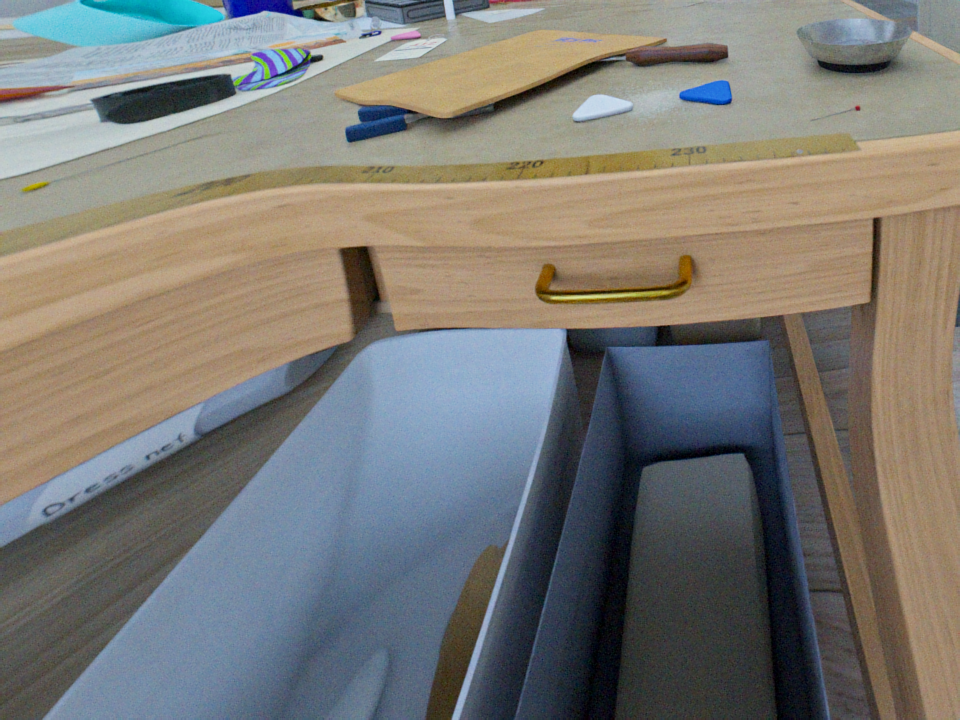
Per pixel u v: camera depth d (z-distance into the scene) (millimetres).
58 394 352
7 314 282
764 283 363
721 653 714
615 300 320
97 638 812
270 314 354
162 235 280
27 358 348
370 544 865
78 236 280
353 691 811
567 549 623
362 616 871
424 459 860
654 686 710
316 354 963
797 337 983
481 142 342
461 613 768
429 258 352
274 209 281
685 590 741
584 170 292
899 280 359
